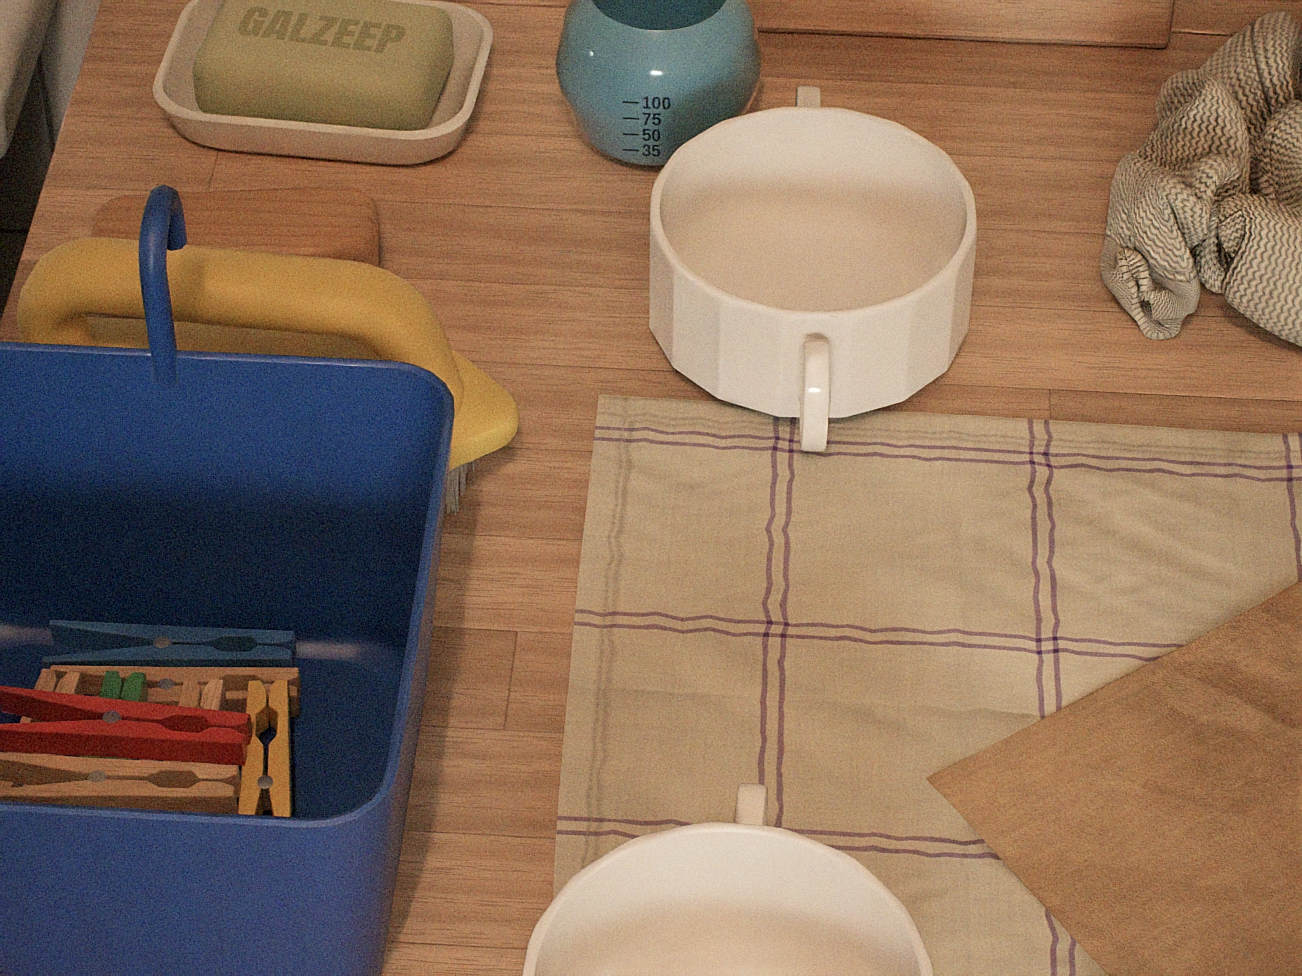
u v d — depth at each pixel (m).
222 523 0.964
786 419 1.065
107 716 0.930
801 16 1.205
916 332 1.041
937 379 1.080
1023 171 1.156
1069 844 0.938
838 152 1.106
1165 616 1.002
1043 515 1.034
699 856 0.881
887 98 1.186
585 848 0.939
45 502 0.964
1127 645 0.994
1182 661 0.988
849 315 1.024
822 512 1.035
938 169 1.082
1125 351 1.090
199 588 0.981
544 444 1.058
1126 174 1.073
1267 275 1.054
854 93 1.188
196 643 0.979
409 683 0.838
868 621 1.001
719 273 1.102
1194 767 0.958
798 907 0.889
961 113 1.180
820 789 0.954
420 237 1.131
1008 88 1.190
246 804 0.920
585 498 1.040
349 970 0.867
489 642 0.996
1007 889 0.928
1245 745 0.964
